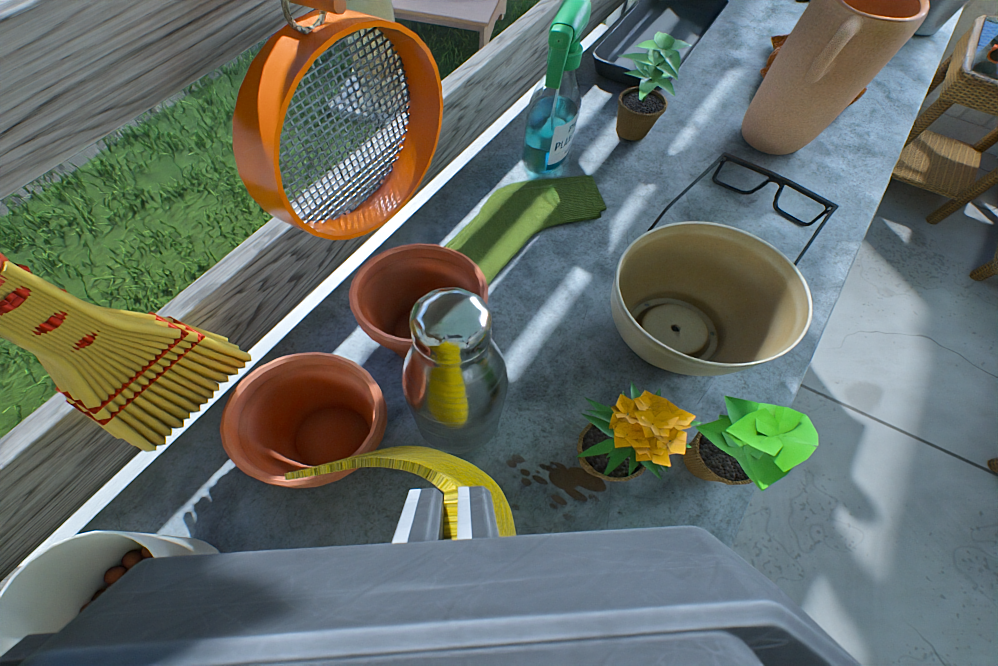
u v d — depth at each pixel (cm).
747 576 7.4
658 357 43.2
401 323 51.6
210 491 43.6
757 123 63.9
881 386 148.8
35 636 8.1
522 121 68.0
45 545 57.8
